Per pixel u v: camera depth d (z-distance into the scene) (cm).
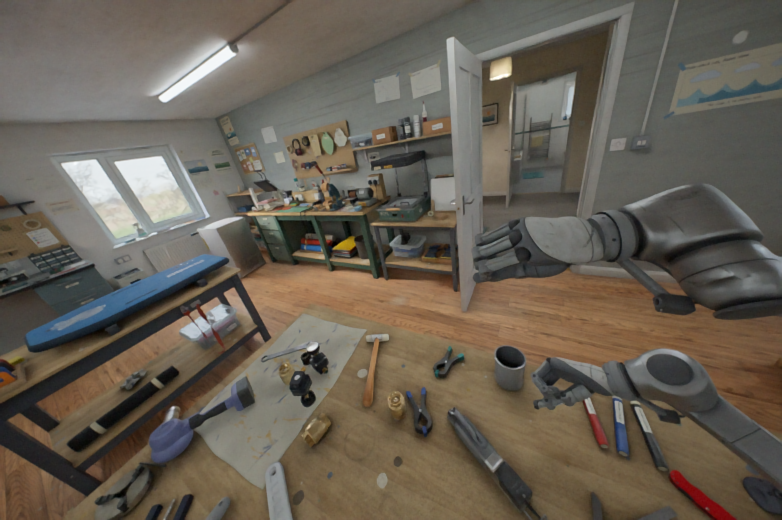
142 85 215.3
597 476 47.7
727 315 22.2
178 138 362.2
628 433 52.9
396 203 255.2
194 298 171.6
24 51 137.8
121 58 165.0
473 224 215.0
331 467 57.1
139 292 161.9
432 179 244.1
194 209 398.6
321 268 347.9
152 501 57.3
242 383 75.3
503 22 180.6
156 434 62.7
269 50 196.5
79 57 154.2
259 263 396.5
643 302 188.9
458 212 174.0
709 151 160.8
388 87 242.4
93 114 265.4
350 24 180.5
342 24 178.2
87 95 213.4
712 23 138.7
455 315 213.1
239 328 213.9
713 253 22.8
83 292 255.9
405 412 63.7
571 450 52.0
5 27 117.4
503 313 205.0
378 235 260.2
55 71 164.8
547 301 208.4
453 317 211.4
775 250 166.6
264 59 211.7
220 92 276.1
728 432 34.9
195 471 61.5
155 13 128.2
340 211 269.9
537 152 665.5
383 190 284.0
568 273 237.6
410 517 47.3
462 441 57.0
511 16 177.1
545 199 440.7
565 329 179.3
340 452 59.5
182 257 369.2
